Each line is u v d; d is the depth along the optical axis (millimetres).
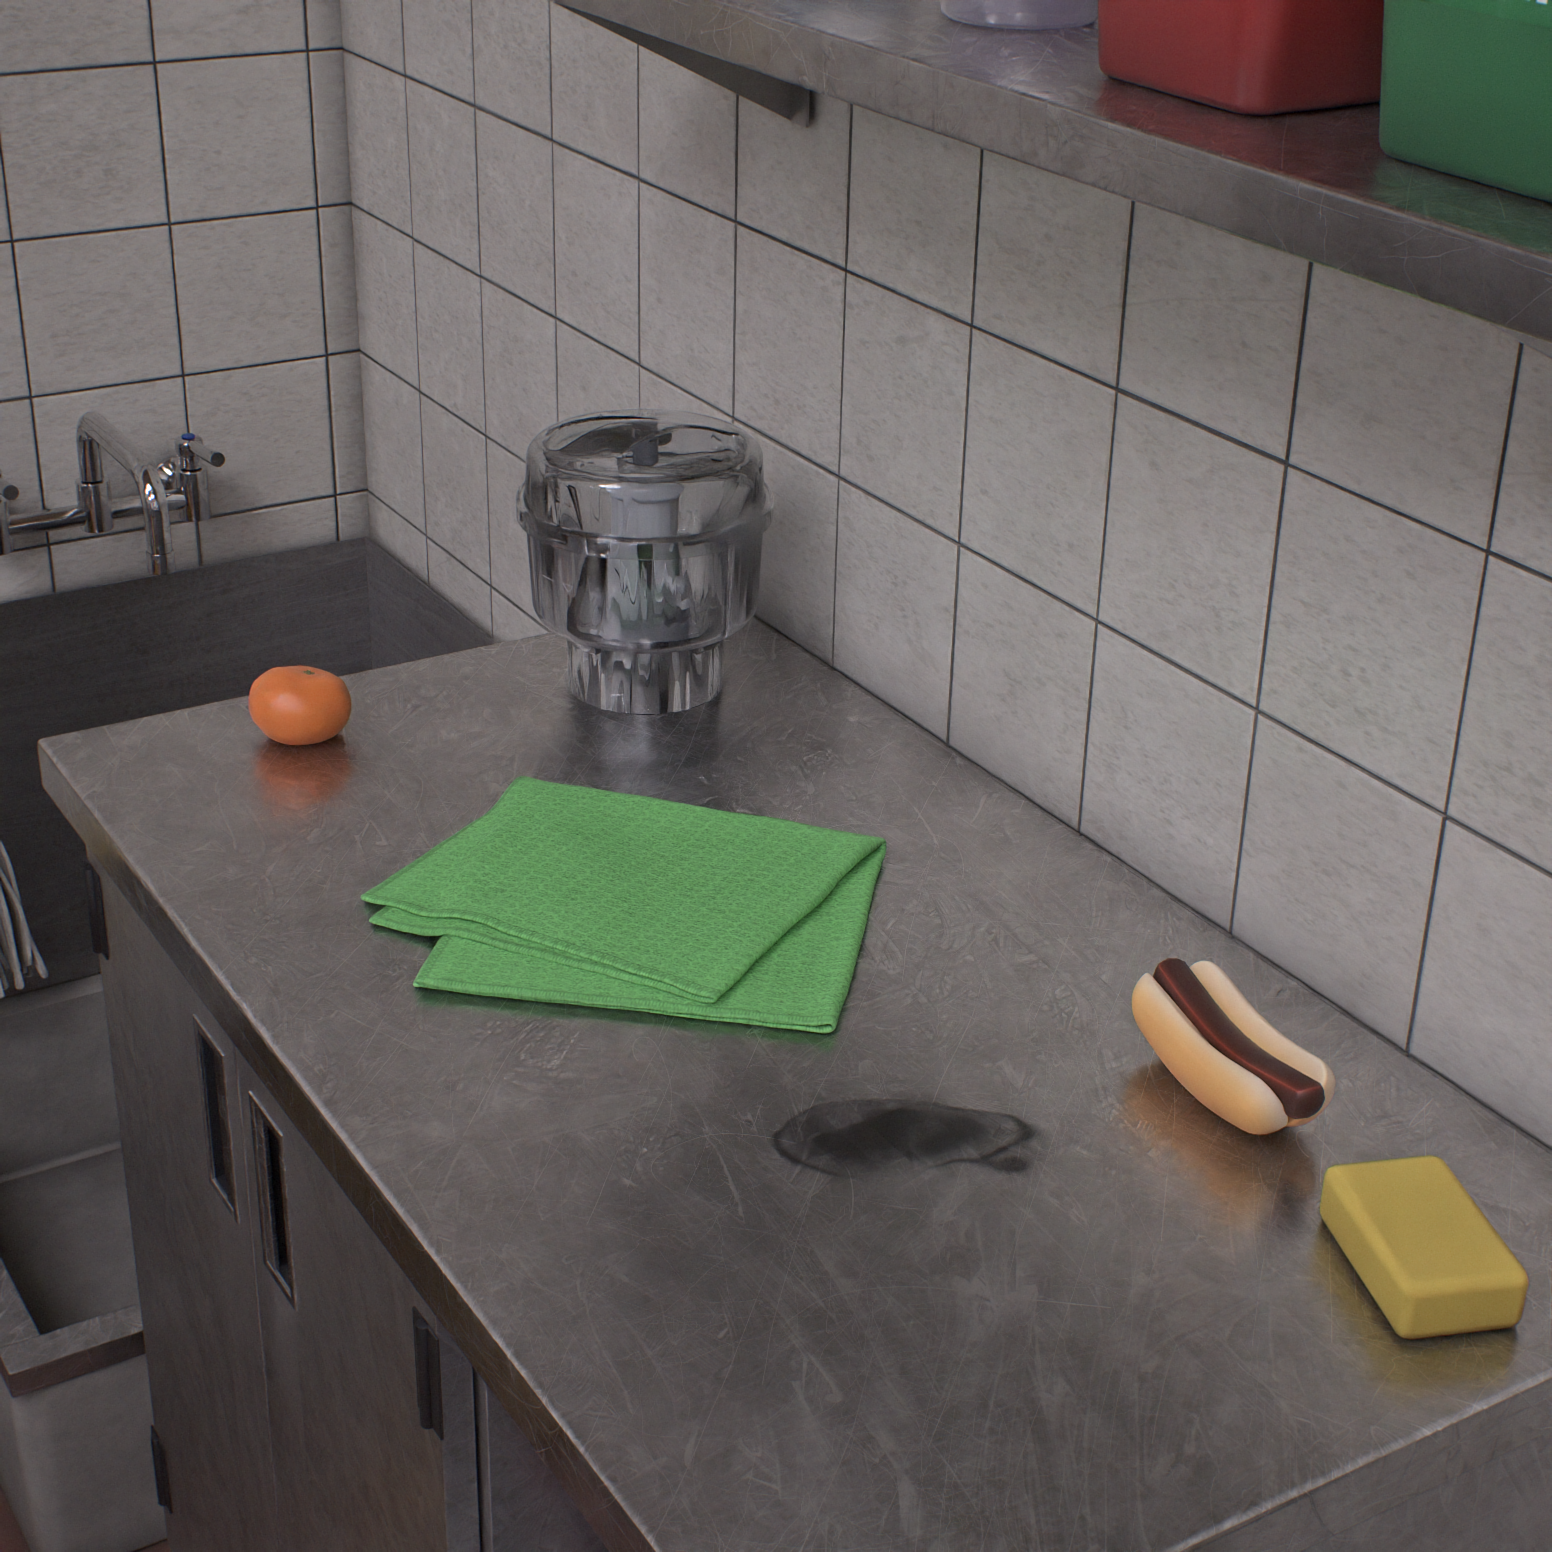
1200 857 1546
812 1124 1335
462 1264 1220
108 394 2469
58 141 2345
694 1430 1117
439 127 2293
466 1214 1257
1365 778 1399
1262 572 1436
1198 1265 1233
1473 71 971
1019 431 1612
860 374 1762
